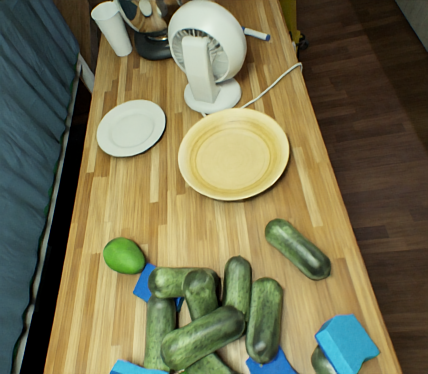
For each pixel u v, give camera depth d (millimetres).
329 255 606
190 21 673
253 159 735
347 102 1911
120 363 526
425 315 1308
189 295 489
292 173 709
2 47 947
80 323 629
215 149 770
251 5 1045
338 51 2135
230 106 825
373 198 1587
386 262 1430
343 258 599
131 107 890
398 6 2236
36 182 1005
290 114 793
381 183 1618
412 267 1402
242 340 561
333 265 596
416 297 1344
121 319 618
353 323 517
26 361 1278
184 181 751
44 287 1421
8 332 798
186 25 679
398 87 1897
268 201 685
